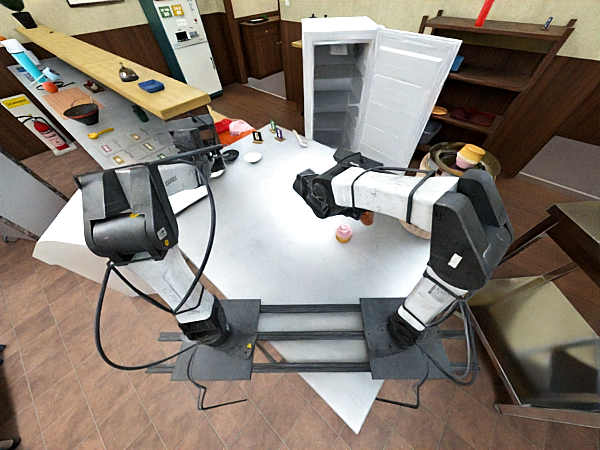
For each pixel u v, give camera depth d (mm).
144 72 1176
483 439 1037
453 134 2376
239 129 1469
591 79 1584
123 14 2683
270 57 4151
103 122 1394
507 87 1619
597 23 1434
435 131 2388
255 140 1201
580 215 729
